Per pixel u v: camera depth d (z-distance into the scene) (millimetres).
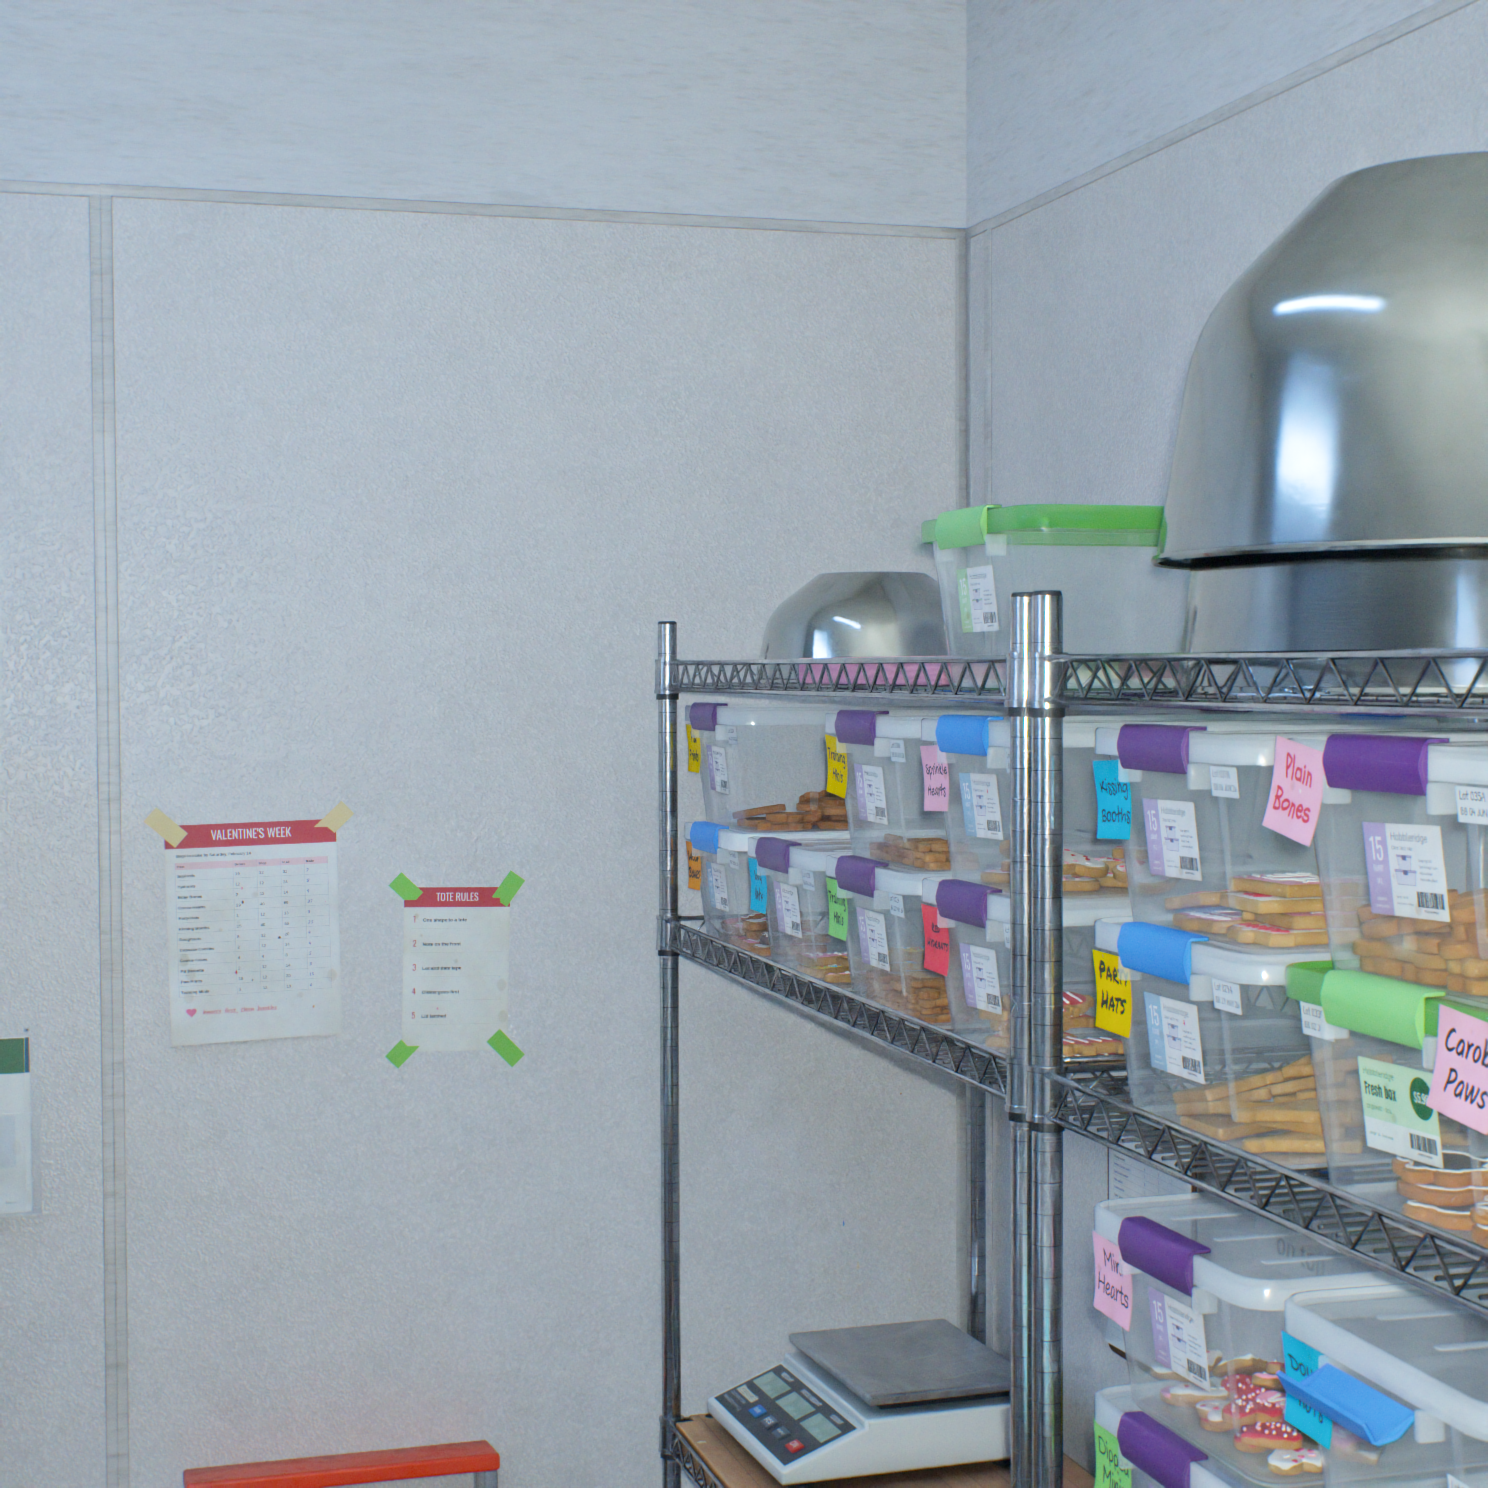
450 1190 3161
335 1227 3120
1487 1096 1343
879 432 3295
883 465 3298
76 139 2984
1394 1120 1468
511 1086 3179
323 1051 3108
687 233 3209
